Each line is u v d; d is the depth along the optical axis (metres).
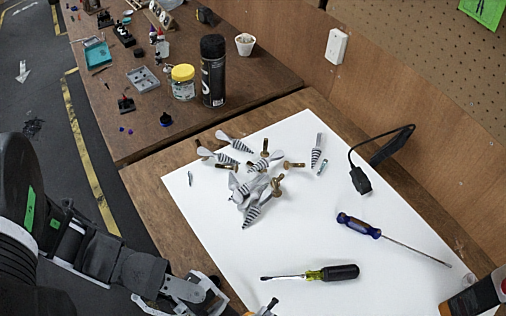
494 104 0.511
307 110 0.920
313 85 0.989
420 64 0.633
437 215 0.717
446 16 0.521
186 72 0.858
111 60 1.034
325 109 0.933
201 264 0.614
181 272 0.599
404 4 0.592
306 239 0.663
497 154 0.544
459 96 0.580
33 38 2.633
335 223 0.692
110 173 1.641
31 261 0.195
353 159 0.814
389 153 0.723
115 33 1.148
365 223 0.666
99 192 1.557
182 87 0.868
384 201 0.735
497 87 0.490
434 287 0.592
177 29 1.194
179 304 0.419
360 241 0.665
